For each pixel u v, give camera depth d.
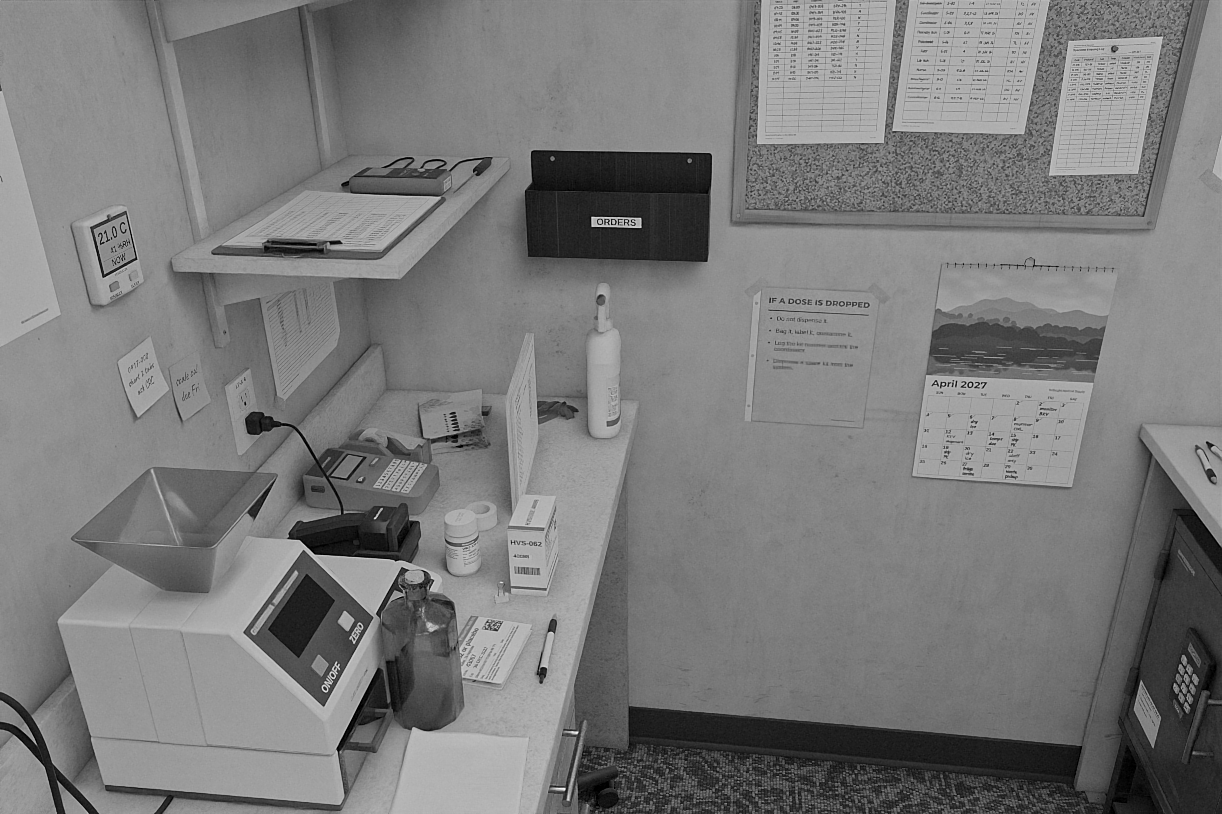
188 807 1.119
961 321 1.892
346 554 1.528
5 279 1.049
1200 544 1.808
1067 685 2.213
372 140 1.894
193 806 1.120
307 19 1.692
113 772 1.122
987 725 2.286
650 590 2.249
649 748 2.413
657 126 1.815
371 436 1.782
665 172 1.845
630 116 1.814
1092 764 2.254
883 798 2.272
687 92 1.784
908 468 2.040
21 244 1.069
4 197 1.043
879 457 2.038
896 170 1.786
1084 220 1.777
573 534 1.598
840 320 1.924
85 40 1.159
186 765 1.104
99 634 1.038
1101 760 2.246
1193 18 1.626
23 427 1.086
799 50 1.722
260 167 1.577
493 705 1.254
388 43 1.815
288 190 1.641
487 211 1.924
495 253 1.958
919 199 1.802
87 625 1.035
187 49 1.364
